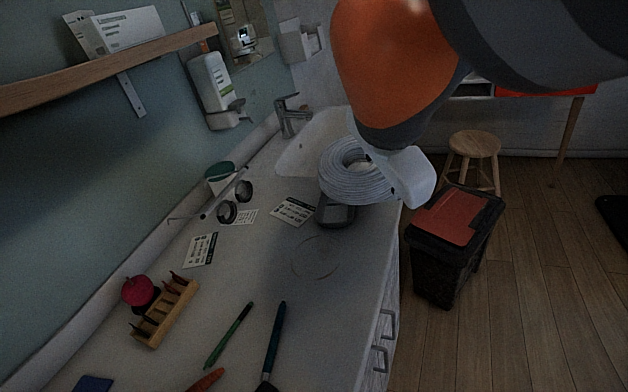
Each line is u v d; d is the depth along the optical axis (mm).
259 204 752
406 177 391
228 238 671
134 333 481
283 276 547
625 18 78
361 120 334
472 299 1266
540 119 1806
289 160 1042
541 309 1136
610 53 89
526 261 1339
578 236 1366
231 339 460
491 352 1061
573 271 1228
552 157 1921
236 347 447
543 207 1580
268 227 671
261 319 481
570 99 1658
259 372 406
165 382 417
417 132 335
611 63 93
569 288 1172
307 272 542
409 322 1262
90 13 436
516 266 1333
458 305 1263
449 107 2013
